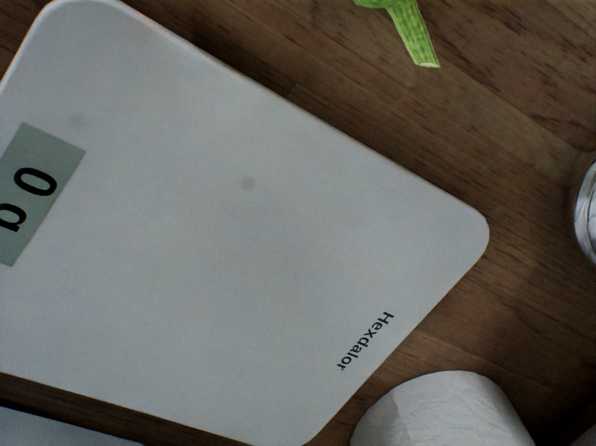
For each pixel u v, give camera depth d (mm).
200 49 280
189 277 334
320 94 317
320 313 363
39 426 376
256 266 338
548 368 450
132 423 402
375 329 376
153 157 297
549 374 454
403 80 322
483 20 315
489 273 397
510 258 394
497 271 397
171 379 366
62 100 276
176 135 294
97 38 267
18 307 323
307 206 326
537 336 433
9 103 273
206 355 362
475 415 407
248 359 370
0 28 276
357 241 343
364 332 376
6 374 366
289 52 304
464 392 420
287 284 348
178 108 288
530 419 474
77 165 292
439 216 345
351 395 400
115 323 339
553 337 436
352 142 313
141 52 273
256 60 303
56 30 262
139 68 276
